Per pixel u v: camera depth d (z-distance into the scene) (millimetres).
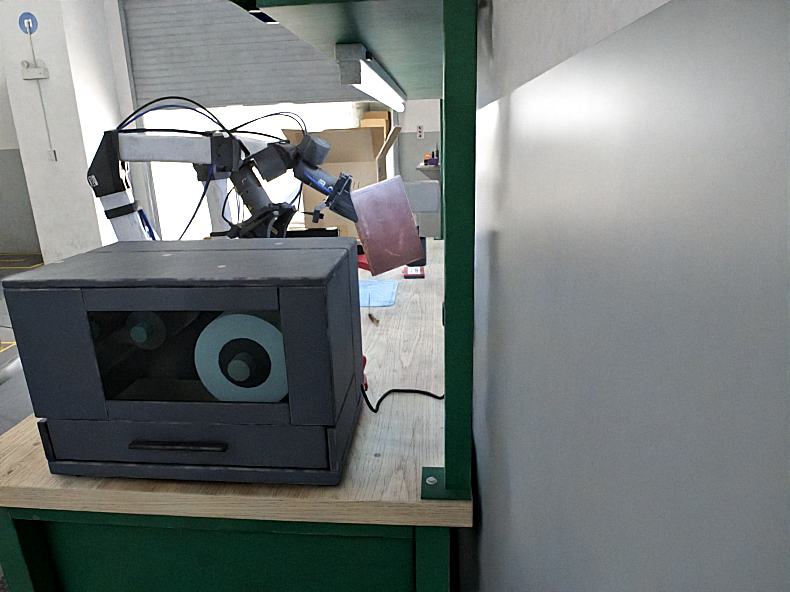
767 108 92
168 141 1099
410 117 6091
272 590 883
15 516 818
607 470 184
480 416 771
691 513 122
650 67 144
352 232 2113
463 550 1344
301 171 1365
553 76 267
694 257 120
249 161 1190
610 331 181
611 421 180
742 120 100
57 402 728
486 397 671
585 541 212
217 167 1490
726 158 106
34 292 681
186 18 5936
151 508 749
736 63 102
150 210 6598
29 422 938
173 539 870
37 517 814
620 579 170
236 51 5984
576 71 223
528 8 338
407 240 1481
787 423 87
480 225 755
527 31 343
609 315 182
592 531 202
